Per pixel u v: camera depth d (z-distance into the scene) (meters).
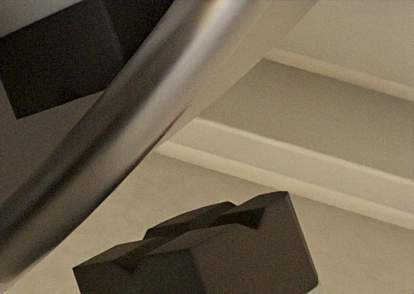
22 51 0.105
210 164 0.427
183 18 0.083
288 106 0.436
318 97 0.445
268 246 0.105
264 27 0.113
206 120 0.420
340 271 0.391
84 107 0.203
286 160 0.419
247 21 0.082
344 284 0.386
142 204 0.402
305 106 0.438
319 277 0.387
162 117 0.086
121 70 0.090
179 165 0.424
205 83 0.086
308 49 0.459
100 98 0.090
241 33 0.083
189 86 0.085
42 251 0.095
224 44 0.083
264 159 0.422
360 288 0.386
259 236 0.104
